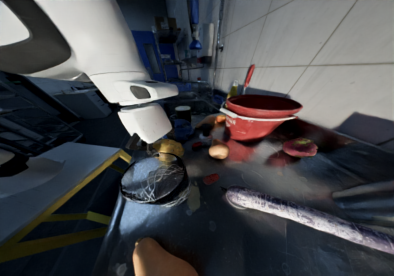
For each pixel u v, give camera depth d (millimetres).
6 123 1325
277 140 394
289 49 340
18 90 1607
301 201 214
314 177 260
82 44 108
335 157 293
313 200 215
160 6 2031
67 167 420
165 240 168
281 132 428
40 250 304
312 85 310
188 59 1177
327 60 269
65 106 2119
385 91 208
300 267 143
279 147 359
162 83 157
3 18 81
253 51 468
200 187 243
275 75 404
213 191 234
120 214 199
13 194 331
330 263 146
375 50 207
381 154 223
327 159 305
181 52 1848
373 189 164
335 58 256
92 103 2218
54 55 105
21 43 90
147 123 197
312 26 279
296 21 306
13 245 258
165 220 191
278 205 155
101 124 2205
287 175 266
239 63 571
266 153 335
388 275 137
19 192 336
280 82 394
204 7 756
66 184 357
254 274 139
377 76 212
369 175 245
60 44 101
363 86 230
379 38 200
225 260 150
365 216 172
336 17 240
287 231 175
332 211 198
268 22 379
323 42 268
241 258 151
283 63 367
